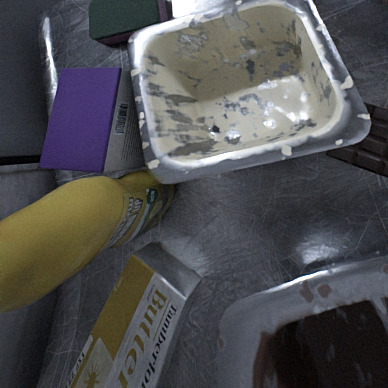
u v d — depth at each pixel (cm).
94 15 42.7
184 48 34.1
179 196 34.5
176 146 28.3
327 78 25.7
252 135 34.6
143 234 34.1
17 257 18.7
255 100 36.1
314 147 23.7
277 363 23.8
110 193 24.6
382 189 30.0
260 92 36.2
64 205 21.5
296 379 25.7
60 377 32.3
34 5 57.7
